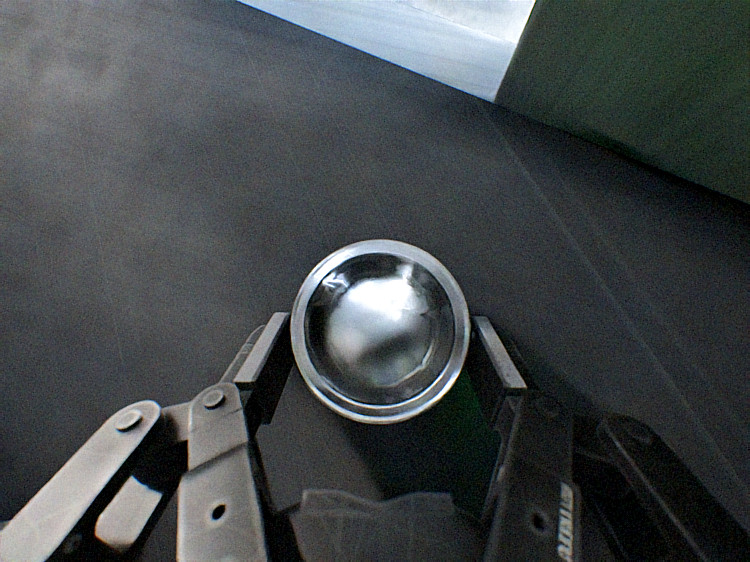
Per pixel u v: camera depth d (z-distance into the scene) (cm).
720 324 11.7
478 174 14.1
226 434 6.3
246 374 8.0
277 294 13.1
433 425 11.4
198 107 16.2
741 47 9.1
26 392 12.7
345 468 11.2
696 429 10.8
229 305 13.1
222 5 18.2
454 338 9.9
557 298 12.4
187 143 15.6
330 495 5.4
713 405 11.0
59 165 15.7
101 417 12.2
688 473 5.6
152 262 13.9
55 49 18.1
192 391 12.3
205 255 13.9
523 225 13.3
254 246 13.8
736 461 10.5
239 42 17.3
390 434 11.4
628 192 13.4
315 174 14.6
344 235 13.7
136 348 12.9
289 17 17.6
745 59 9.2
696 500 5.2
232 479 5.0
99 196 15.1
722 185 12.8
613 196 13.4
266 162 15.0
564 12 10.5
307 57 16.7
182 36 17.7
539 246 13.0
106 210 14.8
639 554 5.9
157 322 13.1
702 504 5.1
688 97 10.8
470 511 10.6
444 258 13.1
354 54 16.5
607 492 6.7
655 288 12.2
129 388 12.5
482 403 9.2
